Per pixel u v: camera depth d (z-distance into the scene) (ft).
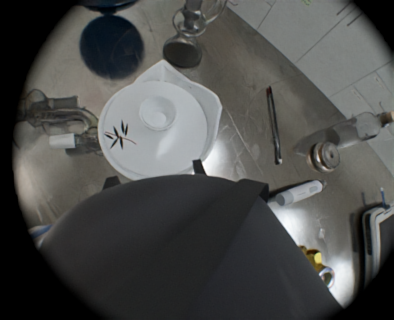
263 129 0.807
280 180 0.774
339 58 3.634
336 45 3.467
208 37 0.834
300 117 0.895
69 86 0.594
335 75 3.988
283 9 3.551
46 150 0.528
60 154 0.541
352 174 0.931
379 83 3.422
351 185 0.910
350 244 0.824
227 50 0.849
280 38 4.129
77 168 0.550
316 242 0.763
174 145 0.462
